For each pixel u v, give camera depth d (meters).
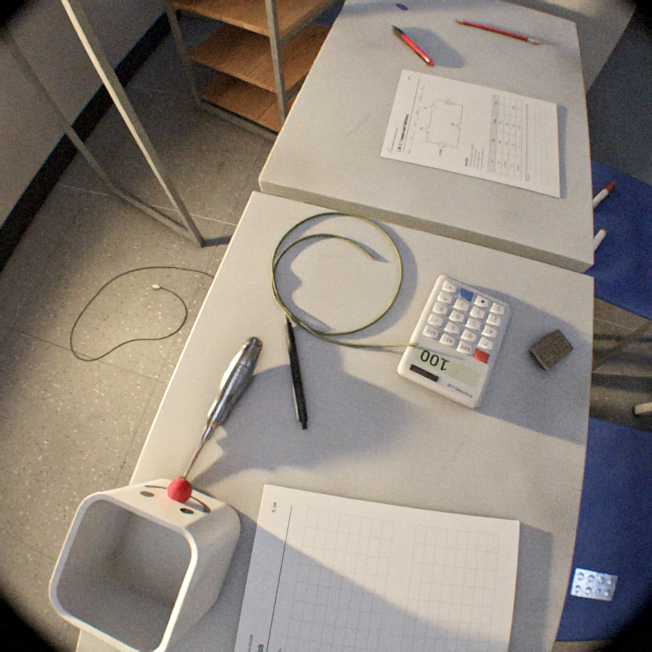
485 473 0.407
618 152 1.551
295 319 0.468
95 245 1.364
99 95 1.556
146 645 0.263
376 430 0.425
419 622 0.349
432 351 0.439
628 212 0.884
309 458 0.414
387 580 0.364
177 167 1.495
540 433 0.422
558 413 0.430
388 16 0.707
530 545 0.379
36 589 0.944
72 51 1.335
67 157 1.496
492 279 0.493
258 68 1.347
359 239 0.515
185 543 0.375
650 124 1.633
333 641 0.343
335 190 0.545
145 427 1.130
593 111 1.645
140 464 0.409
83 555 0.300
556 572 0.367
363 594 0.359
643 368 1.196
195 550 0.272
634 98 1.700
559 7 0.832
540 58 0.668
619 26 0.807
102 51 0.667
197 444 0.418
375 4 0.724
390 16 0.707
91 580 0.315
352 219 0.527
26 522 1.016
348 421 0.428
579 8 0.812
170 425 0.425
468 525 0.383
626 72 1.781
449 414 0.431
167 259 1.341
